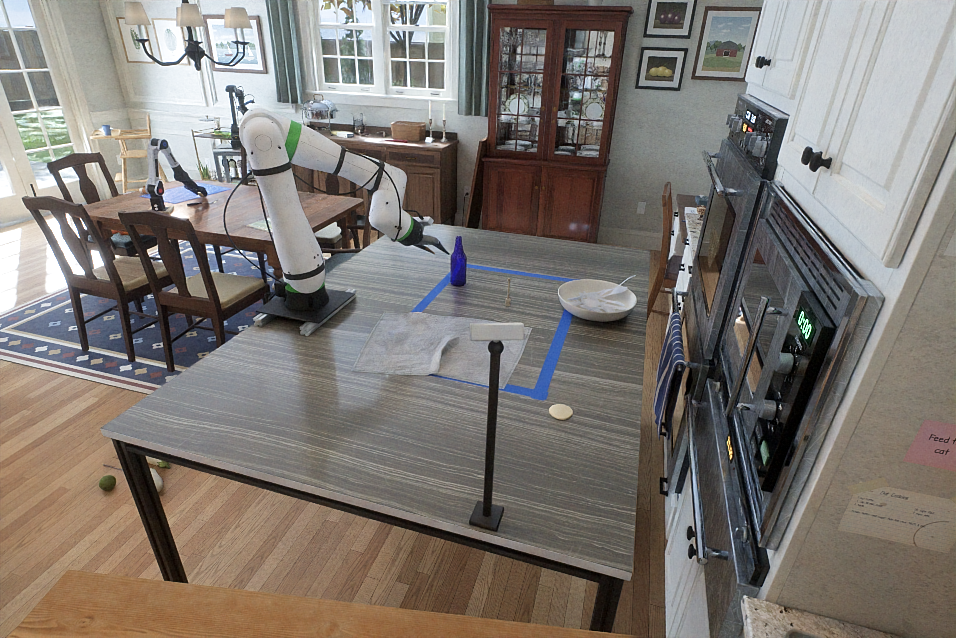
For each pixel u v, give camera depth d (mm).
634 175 5076
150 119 6362
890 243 686
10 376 3087
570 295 2065
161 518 1517
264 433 1340
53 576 1973
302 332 1777
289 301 1862
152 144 3309
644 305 2064
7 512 2226
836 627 918
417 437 1344
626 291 2028
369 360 1654
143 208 3472
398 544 2141
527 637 822
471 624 838
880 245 705
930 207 642
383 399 1480
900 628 908
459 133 5381
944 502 785
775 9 1621
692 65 4549
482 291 2136
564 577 2030
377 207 1758
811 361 840
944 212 628
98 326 3622
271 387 1515
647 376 3280
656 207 5147
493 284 2200
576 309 1878
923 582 855
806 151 992
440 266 2358
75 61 5750
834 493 831
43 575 1975
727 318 1510
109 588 875
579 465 1271
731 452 1266
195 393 1480
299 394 1490
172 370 3159
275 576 1999
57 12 5489
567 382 1581
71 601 853
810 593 930
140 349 3378
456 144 5383
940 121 617
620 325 1911
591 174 4717
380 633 821
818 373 846
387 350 1710
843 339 750
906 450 768
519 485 1208
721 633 1069
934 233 640
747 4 4260
